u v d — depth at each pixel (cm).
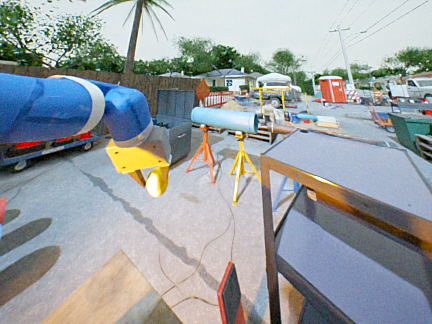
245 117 196.3
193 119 238.9
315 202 87.1
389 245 63.8
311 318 71.3
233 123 200.5
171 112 324.3
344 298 47.9
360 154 72.8
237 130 200.7
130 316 32.8
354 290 49.7
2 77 15.5
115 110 24.3
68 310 33.6
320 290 49.7
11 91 15.1
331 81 1127.7
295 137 96.1
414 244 39.7
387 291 49.5
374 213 42.8
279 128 176.7
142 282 38.4
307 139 92.7
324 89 1179.8
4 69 254.9
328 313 45.9
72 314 33.0
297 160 66.7
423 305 46.4
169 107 330.5
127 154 30.3
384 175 55.8
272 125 182.4
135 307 34.1
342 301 47.2
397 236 41.9
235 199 163.4
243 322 19.7
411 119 289.9
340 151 76.0
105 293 36.4
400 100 493.0
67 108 18.2
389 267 56.1
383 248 62.6
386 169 59.8
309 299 49.7
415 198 44.5
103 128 371.7
